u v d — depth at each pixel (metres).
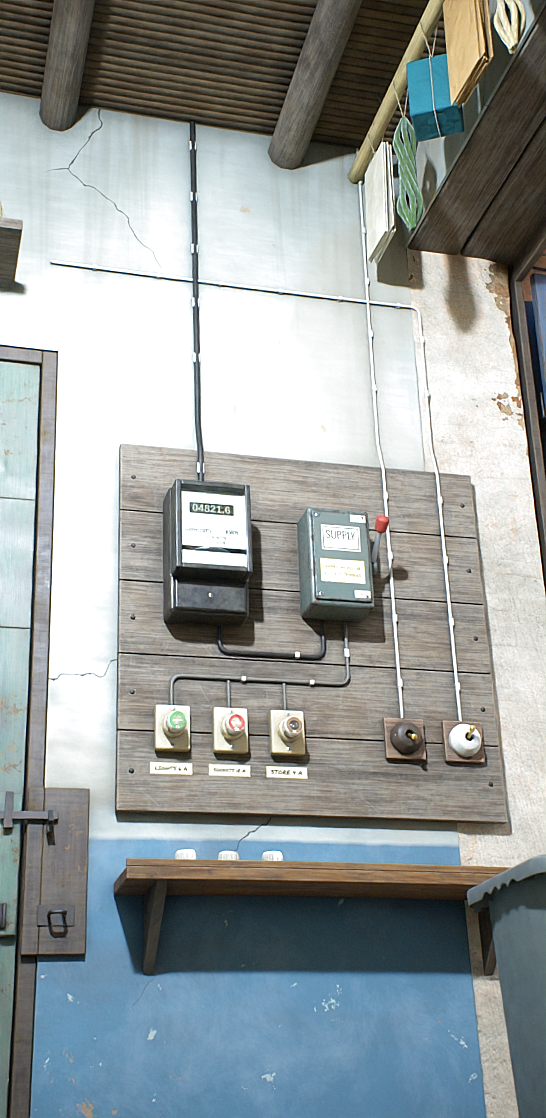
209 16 2.810
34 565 2.604
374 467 2.822
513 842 2.603
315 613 2.620
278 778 2.507
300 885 2.361
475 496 2.889
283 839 2.488
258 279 2.961
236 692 2.552
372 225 2.945
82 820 2.399
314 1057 2.356
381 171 2.909
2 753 2.427
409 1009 2.427
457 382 2.988
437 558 2.775
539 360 3.209
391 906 2.490
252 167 3.075
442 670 2.679
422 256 3.096
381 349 2.971
